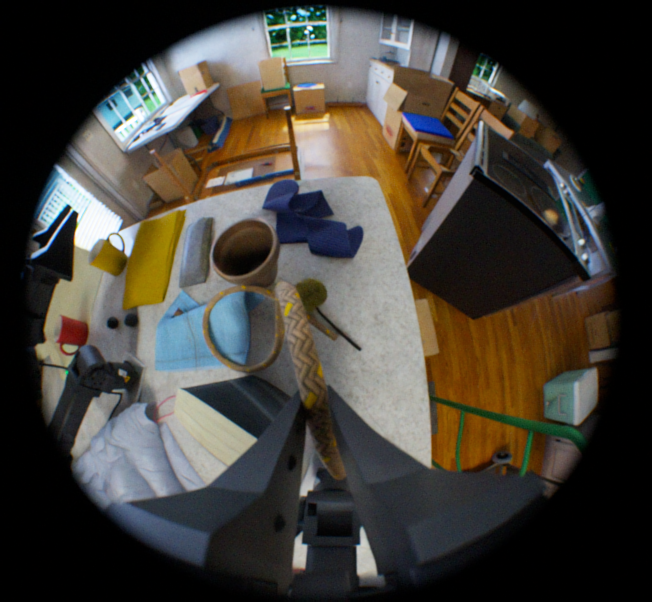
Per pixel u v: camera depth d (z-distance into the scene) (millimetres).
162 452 253
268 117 2131
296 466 58
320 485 210
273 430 58
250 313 343
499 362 1108
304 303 295
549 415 854
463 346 1165
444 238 803
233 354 314
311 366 78
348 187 423
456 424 1016
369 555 193
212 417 136
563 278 451
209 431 132
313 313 339
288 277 360
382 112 1815
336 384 304
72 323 290
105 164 936
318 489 202
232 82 1685
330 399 76
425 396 289
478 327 1195
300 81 1875
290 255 373
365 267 360
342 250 352
